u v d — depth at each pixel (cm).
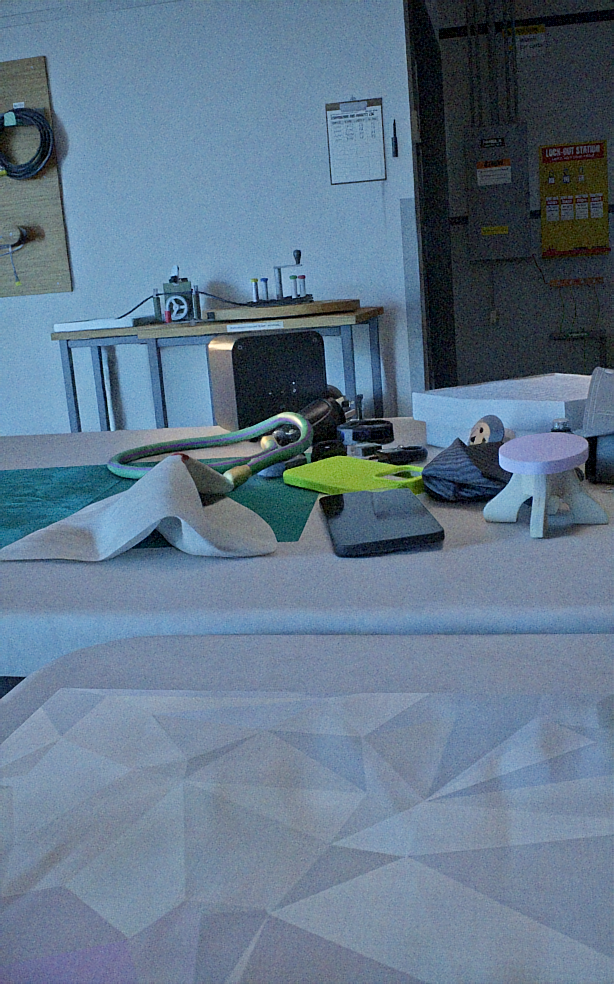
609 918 27.1
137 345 419.4
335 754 38.1
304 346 116.1
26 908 29.6
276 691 44.7
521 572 59.2
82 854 32.4
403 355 397.8
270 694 44.2
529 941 26.4
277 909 28.8
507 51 560.8
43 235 414.6
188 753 39.1
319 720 41.2
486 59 567.2
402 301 392.9
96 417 430.8
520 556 62.4
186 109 392.3
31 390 434.0
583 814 32.4
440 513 75.1
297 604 56.6
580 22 552.5
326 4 372.5
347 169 384.3
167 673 47.8
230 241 401.1
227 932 27.9
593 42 553.6
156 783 36.9
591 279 580.1
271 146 389.1
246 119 388.6
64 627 58.1
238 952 27.0
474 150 570.5
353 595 57.4
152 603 58.8
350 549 64.6
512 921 27.3
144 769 38.0
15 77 401.3
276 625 55.3
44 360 429.5
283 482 91.2
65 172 408.2
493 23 556.9
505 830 31.9
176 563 67.0
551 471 64.8
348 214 389.3
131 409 426.6
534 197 579.7
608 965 25.2
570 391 97.7
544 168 573.7
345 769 36.8
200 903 29.3
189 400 420.4
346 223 390.2
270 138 388.4
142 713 43.2
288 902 29.1
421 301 394.8
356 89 377.6
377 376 394.1
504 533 68.1
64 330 383.5
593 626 51.6
